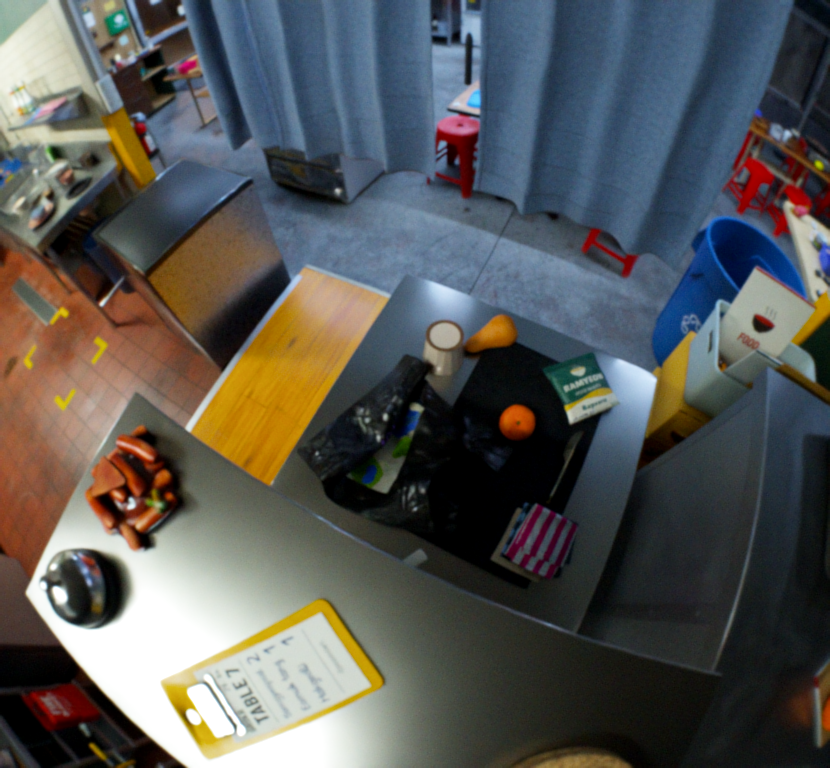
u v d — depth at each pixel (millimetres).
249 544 313
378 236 2476
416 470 776
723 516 410
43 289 2625
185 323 1634
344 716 241
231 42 840
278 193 2785
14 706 796
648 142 656
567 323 2101
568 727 220
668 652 363
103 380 2121
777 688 218
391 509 730
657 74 530
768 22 290
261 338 1854
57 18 894
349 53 810
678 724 200
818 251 1363
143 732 1163
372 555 306
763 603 279
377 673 256
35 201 1799
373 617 282
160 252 1363
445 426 773
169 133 3654
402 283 1001
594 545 685
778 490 339
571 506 726
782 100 2646
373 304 1901
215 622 279
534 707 234
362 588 293
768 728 193
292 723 235
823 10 1227
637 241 844
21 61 1217
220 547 311
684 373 968
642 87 572
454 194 2641
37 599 275
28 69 1276
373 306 1896
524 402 832
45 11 850
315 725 236
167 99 4096
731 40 373
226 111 1083
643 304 2139
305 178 2611
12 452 1909
